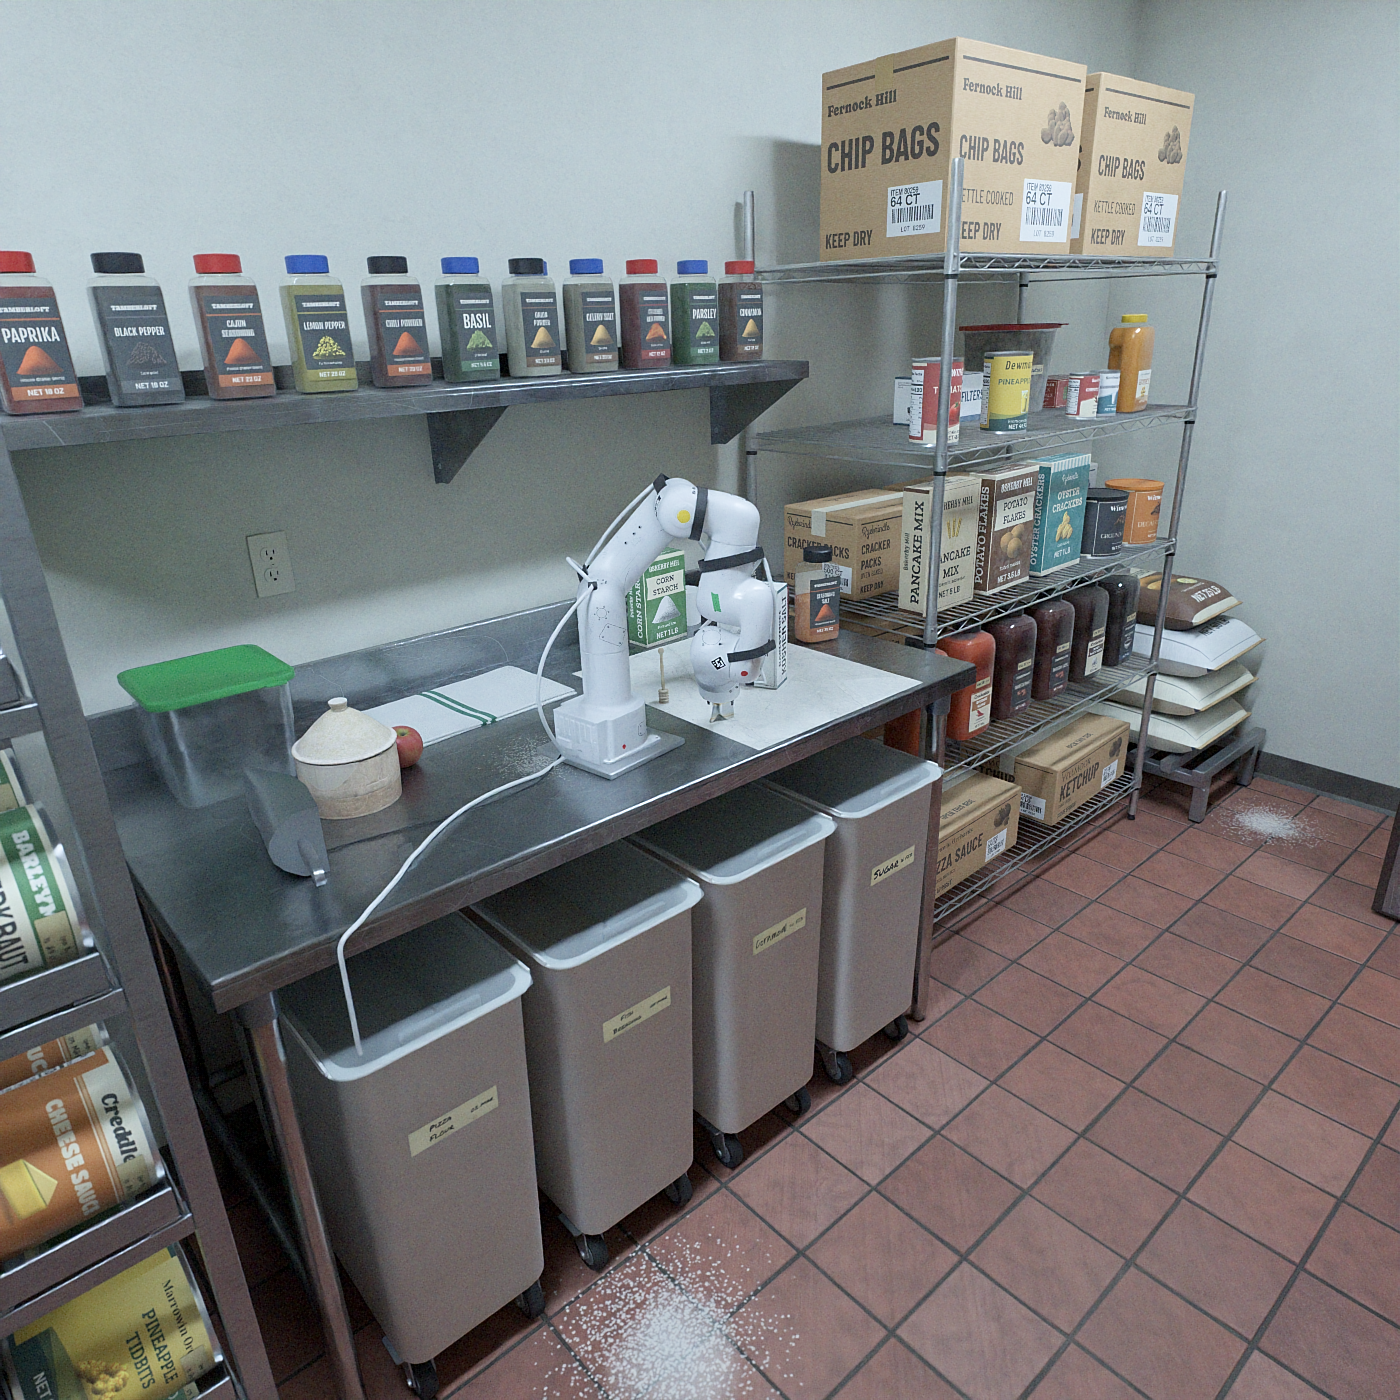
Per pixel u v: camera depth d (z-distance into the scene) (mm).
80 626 1622
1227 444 3311
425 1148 1392
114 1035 1831
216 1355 1121
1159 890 2870
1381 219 2841
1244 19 2958
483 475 2037
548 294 1804
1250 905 2785
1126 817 3282
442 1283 1491
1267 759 3487
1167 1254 1773
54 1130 957
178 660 1620
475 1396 1576
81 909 894
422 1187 1410
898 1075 2209
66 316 1502
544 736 1753
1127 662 3049
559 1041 1551
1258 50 2953
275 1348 1661
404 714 1858
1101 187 2318
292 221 1675
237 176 1604
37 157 1431
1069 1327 1652
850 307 2625
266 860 1373
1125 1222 1839
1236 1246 1784
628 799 1514
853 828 1904
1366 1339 1619
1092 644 2852
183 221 1571
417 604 2013
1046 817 2918
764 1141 2045
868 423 2612
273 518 1781
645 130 2079
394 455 1900
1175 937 2656
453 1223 1471
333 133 1682
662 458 2336
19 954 873
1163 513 3532
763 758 1662
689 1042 1738
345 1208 1503
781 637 1915
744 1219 1870
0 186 1412
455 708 1879
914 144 2005
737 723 1778
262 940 1194
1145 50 3178
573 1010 1521
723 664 1608
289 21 1597
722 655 1605
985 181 2034
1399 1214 1837
